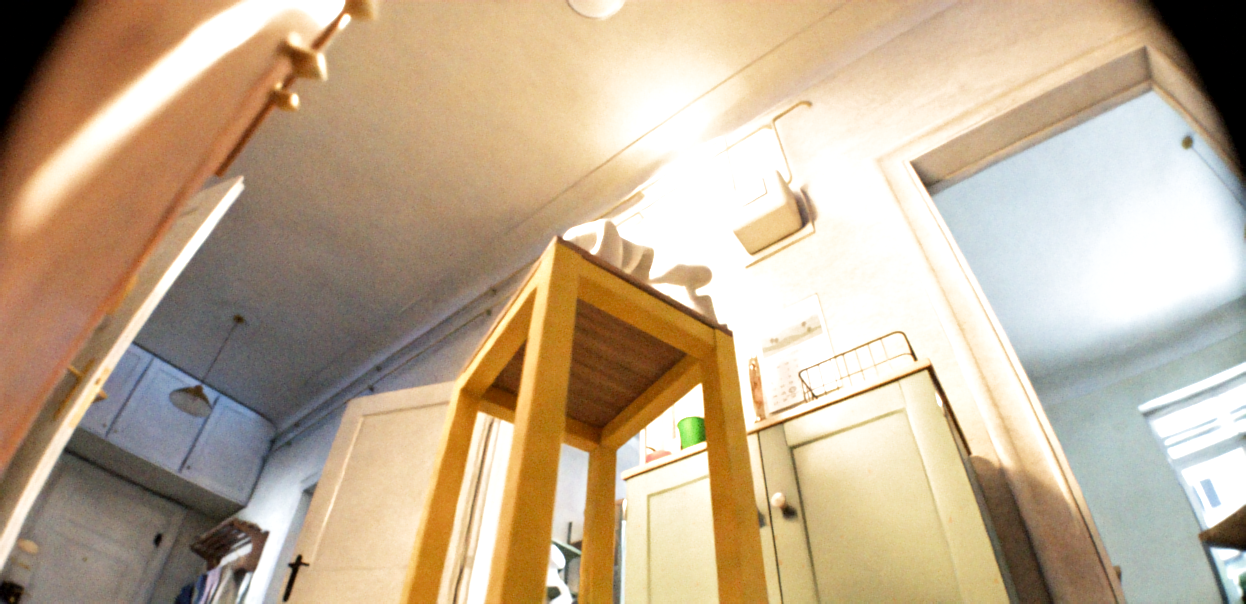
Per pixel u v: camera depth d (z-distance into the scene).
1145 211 3.284
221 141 0.482
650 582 1.309
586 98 2.996
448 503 0.824
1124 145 2.962
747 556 0.645
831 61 2.697
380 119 3.099
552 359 0.632
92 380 1.504
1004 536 1.262
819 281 2.039
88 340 1.711
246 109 0.469
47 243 0.158
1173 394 3.996
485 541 2.556
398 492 2.741
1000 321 4.116
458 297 4.056
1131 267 3.639
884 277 1.865
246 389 5.053
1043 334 4.195
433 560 0.769
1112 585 1.057
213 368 4.833
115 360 1.596
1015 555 1.227
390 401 3.141
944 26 2.323
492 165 3.317
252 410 5.278
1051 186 3.228
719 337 0.853
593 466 1.037
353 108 3.046
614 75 2.896
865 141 2.267
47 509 4.039
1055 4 1.963
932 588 0.936
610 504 0.991
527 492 0.525
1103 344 4.240
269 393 5.088
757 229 2.208
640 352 0.908
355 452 2.993
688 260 2.609
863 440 1.160
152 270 1.847
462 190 3.450
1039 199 3.305
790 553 1.126
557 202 3.486
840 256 2.036
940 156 2.004
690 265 1.695
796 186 2.397
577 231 1.089
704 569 1.238
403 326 4.343
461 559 2.437
